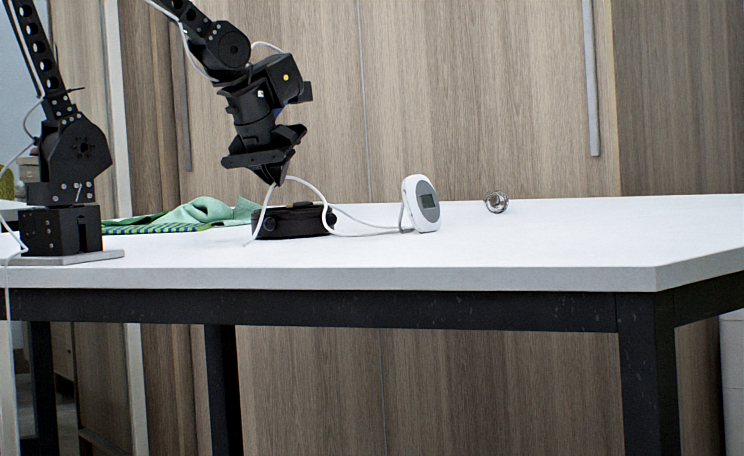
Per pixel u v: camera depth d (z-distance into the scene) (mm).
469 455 4060
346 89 4205
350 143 4211
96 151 2779
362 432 4262
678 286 2226
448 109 4015
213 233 3229
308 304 2461
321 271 2432
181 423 4515
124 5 4425
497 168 3957
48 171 2820
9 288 2773
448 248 2591
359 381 4254
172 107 4499
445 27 4001
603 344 3848
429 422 4113
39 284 2723
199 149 4467
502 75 3930
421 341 4107
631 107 3821
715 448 4098
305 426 4355
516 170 3931
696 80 4049
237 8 4364
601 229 2762
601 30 3788
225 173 4427
